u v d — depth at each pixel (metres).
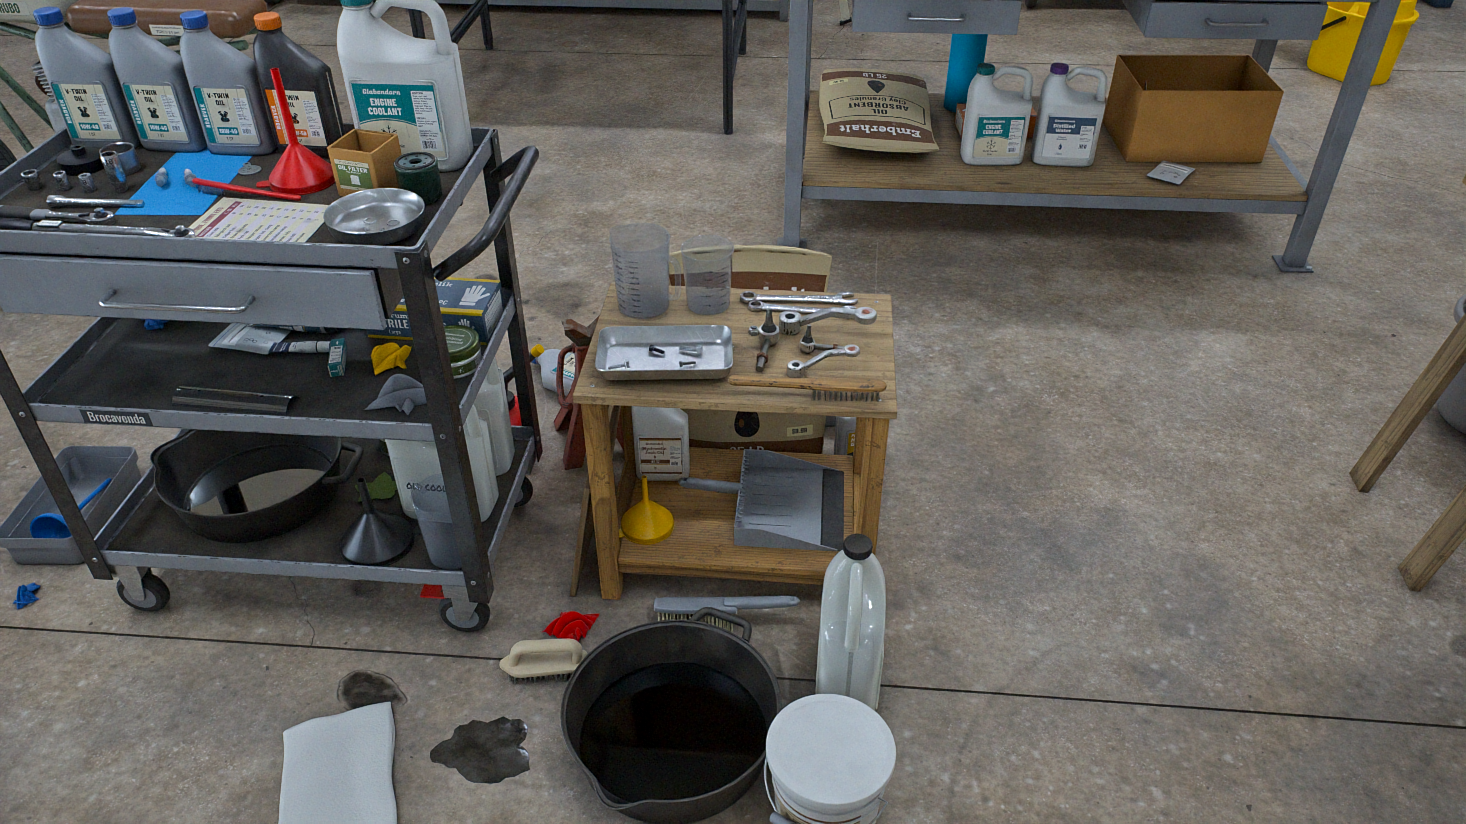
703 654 2.062
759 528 2.218
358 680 2.070
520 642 2.034
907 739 1.956
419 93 1.788
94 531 2.350
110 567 2.102
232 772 1.915
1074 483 2.499
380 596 2.240
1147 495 2.465
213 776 1.909
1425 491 2.470
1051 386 2.796
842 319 2.095
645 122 4.155
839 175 3.259
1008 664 2.088
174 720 2.003
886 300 2.148
